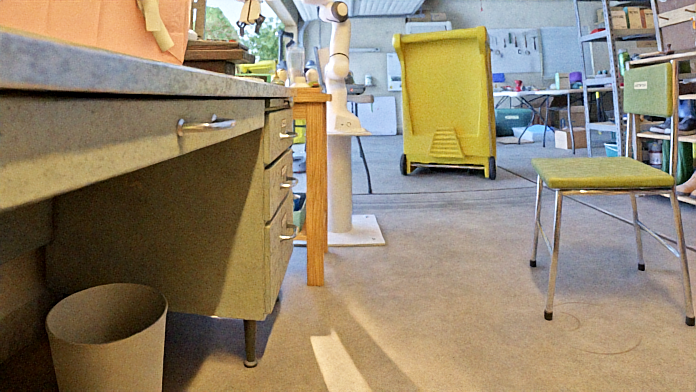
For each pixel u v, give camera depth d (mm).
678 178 1833
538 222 1286
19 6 390
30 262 867
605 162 1172
